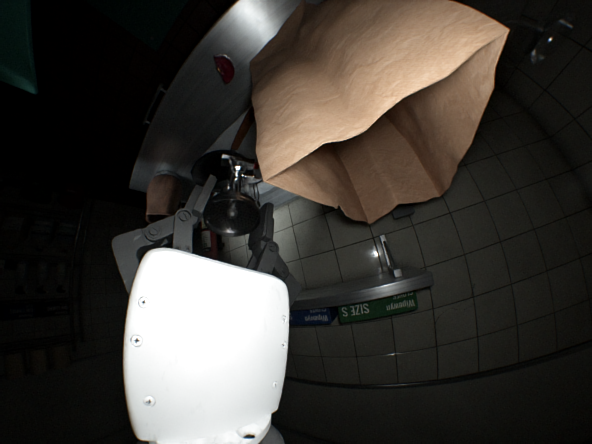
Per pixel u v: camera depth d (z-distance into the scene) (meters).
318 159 0.200
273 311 0.091
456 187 0.347
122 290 1.030
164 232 0.075
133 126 0.651
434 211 0.393
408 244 0.438
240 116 0.309
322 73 0.090
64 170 0.558
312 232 0.631
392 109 0.181
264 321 0.083
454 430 0.192
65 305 0.466
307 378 0.558
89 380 0.463
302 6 0.093
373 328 0.462
